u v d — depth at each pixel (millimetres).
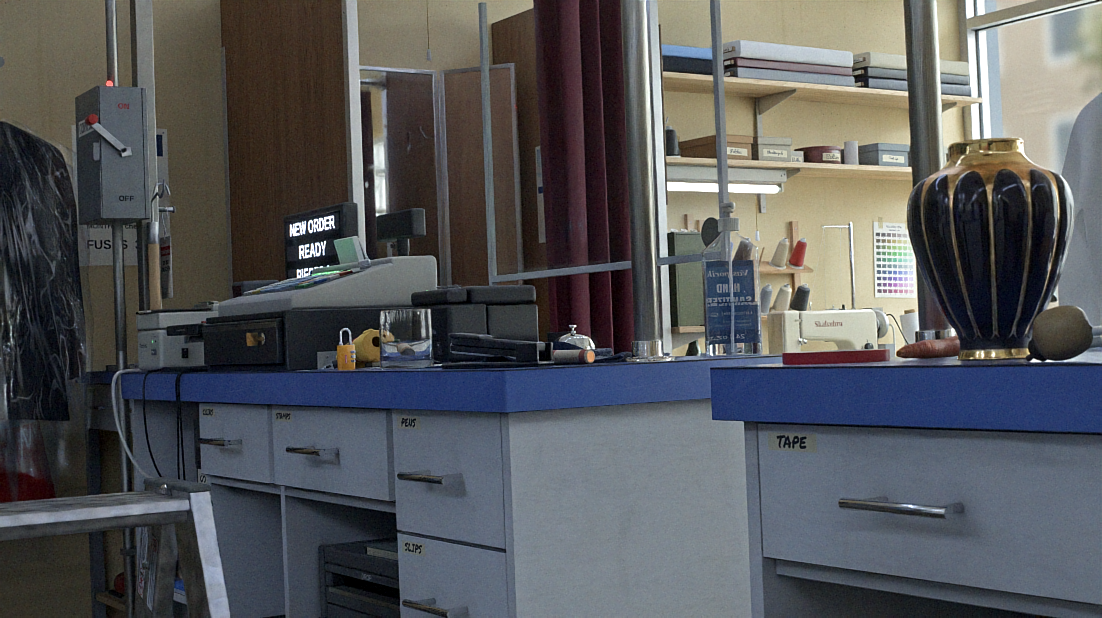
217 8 4535
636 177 2227
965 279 1441
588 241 4194
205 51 4509
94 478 4225
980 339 1463
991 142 1458
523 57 4889
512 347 2146
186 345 3318
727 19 5624
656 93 4316
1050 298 1460
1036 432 1320
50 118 4250
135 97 3439
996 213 1414
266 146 4255
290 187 4121
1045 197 1418
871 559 1491
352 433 2468
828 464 1540
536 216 4845
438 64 4944
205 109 4502
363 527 2842
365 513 2845
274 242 4221
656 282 2232
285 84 4136
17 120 4200
